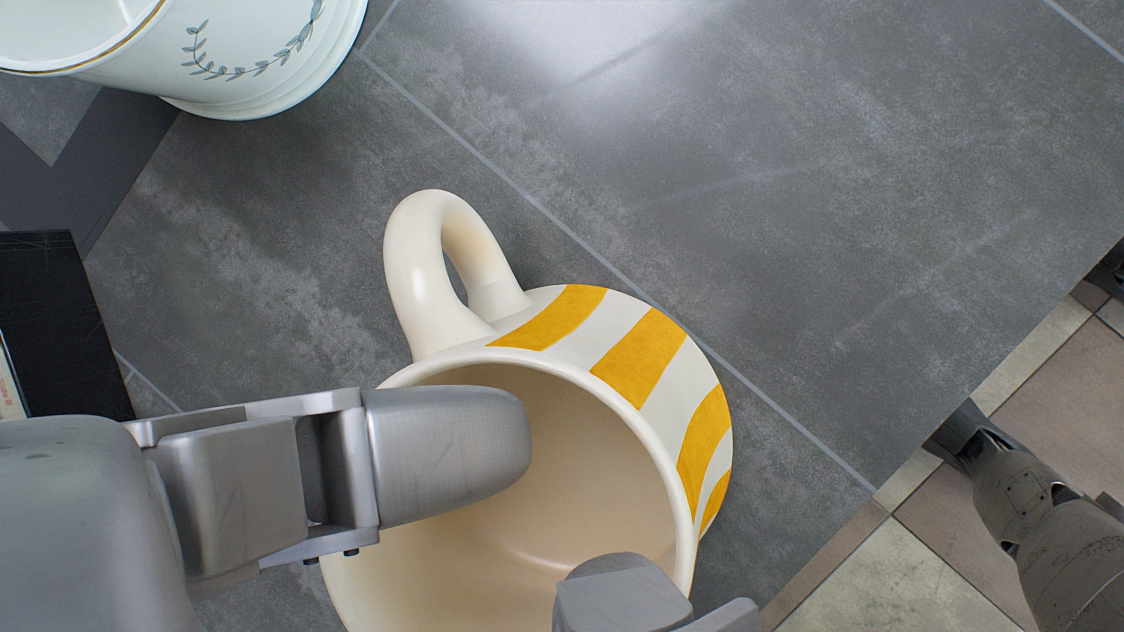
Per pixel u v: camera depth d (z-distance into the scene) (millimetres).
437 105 285
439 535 257
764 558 281
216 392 310
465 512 287
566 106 277
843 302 269
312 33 269
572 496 282
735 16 265
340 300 298
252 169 298
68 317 300
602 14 272
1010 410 996
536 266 284
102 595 64
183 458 124
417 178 288
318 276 298
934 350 265
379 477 152
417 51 284
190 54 232
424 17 282
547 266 284
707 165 271
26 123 312
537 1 275
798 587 1060
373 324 296
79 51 263
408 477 154
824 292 269
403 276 203
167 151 303
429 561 242
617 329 237
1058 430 989
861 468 273
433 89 284
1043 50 252
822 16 261
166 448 124
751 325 274
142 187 306
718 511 282
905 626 1042
